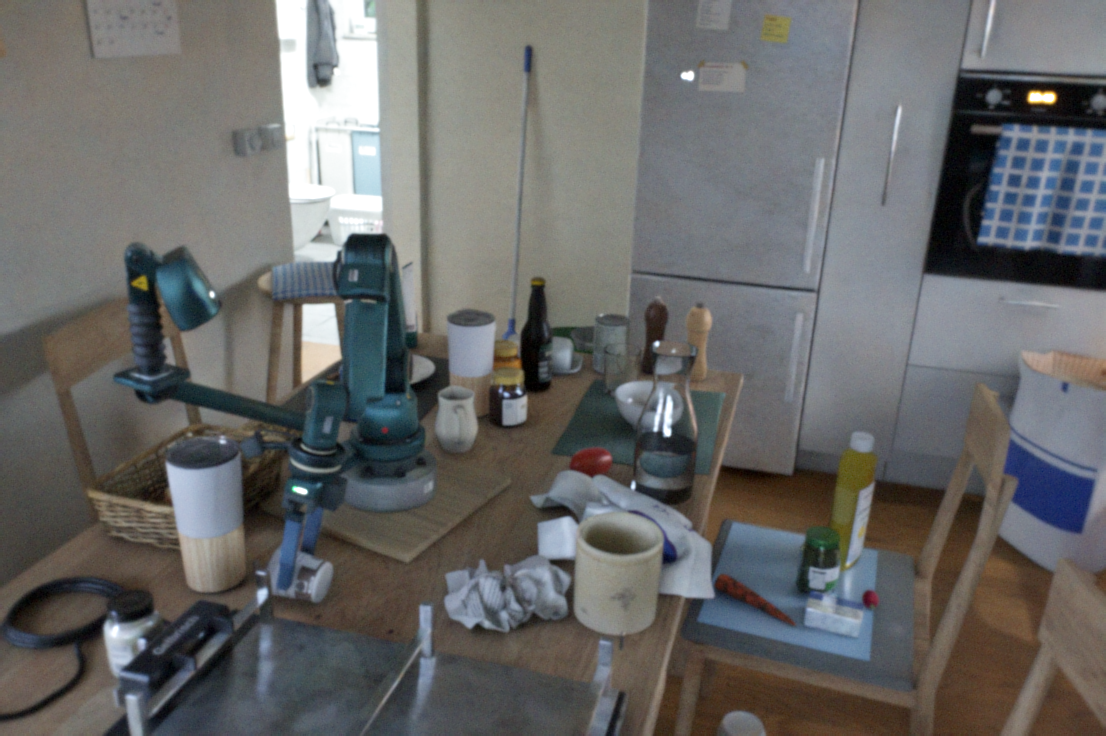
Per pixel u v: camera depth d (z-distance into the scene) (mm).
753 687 2226
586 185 3717
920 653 1669
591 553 1147
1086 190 2627
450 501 1449
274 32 2710
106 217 2160
